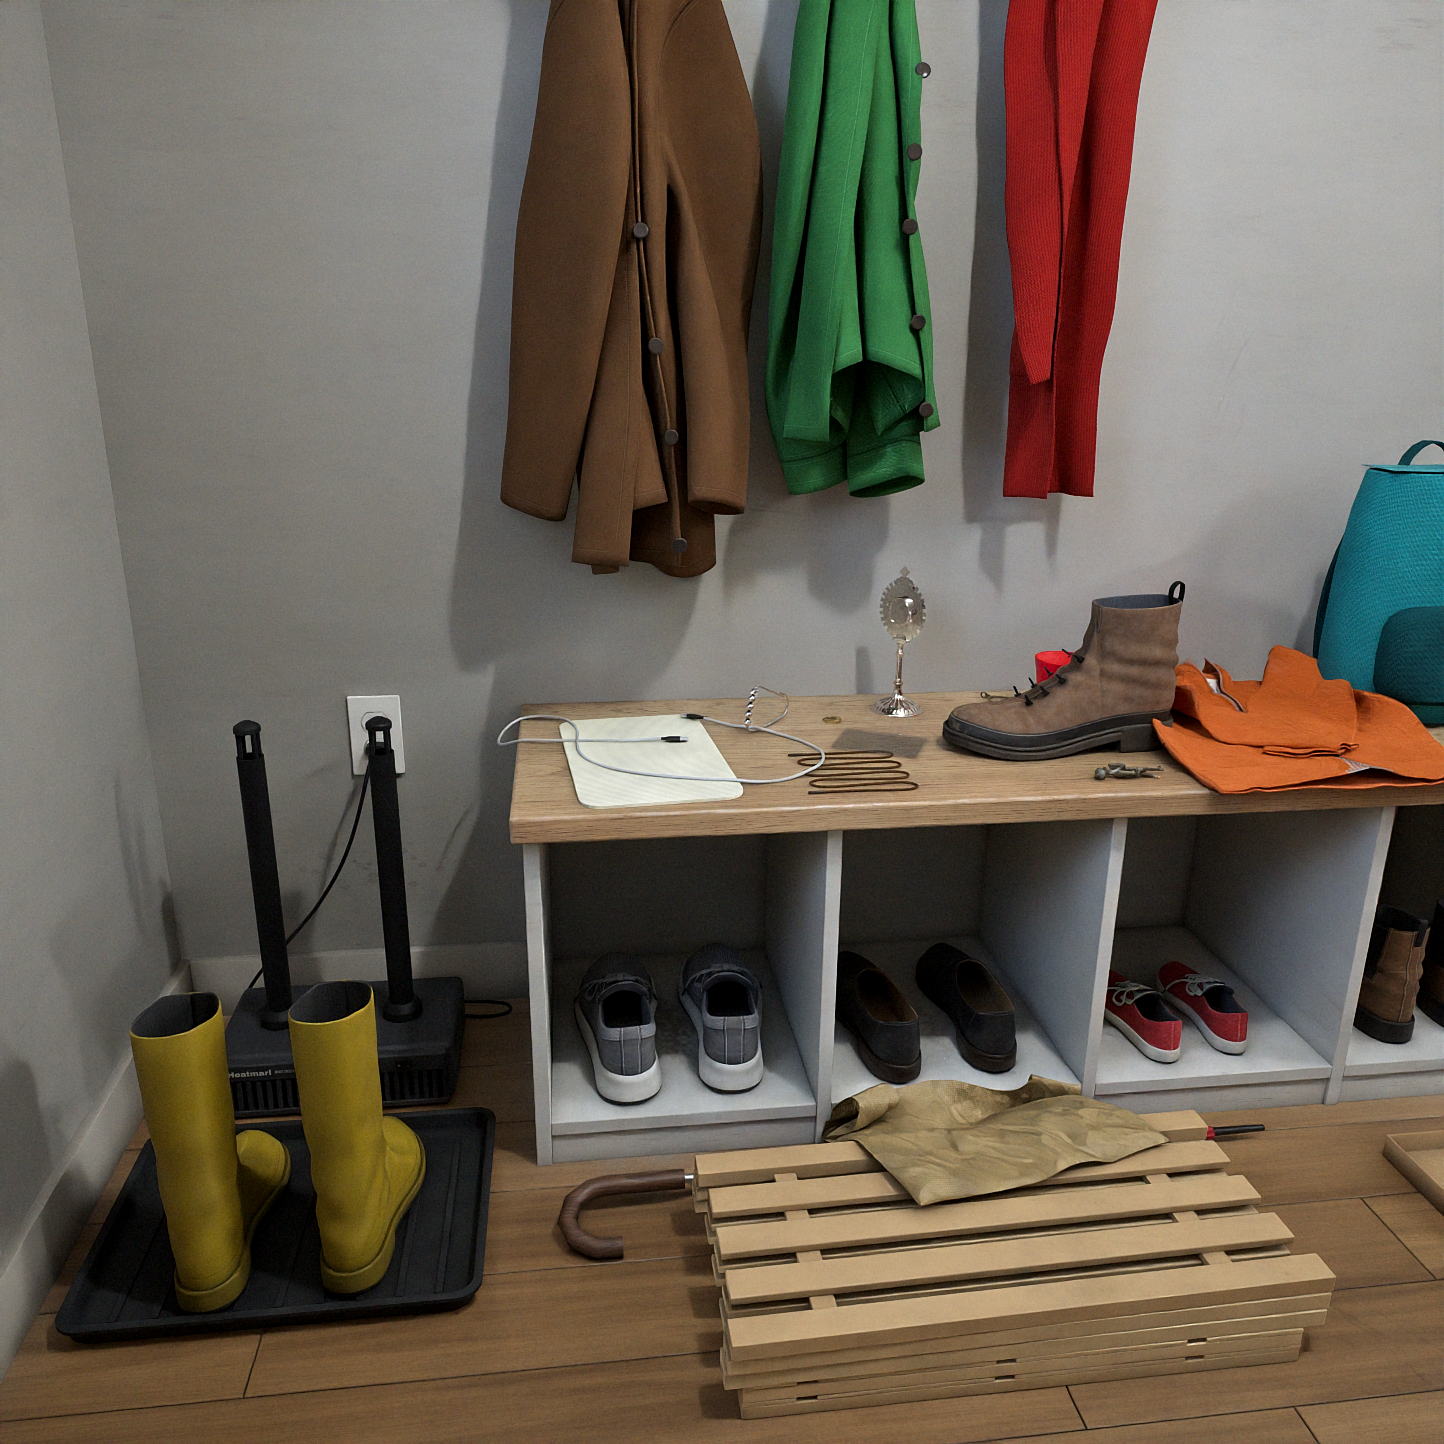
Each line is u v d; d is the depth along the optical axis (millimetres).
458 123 1421
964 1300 1104
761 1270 1137
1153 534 1696
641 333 1398
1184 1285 1124
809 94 1325
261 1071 1475
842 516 1629
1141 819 1826
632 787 1335
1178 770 1415
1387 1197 1379
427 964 1740
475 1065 1612
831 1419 1089
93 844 1406
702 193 1429
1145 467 1664
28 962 1231
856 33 1323
